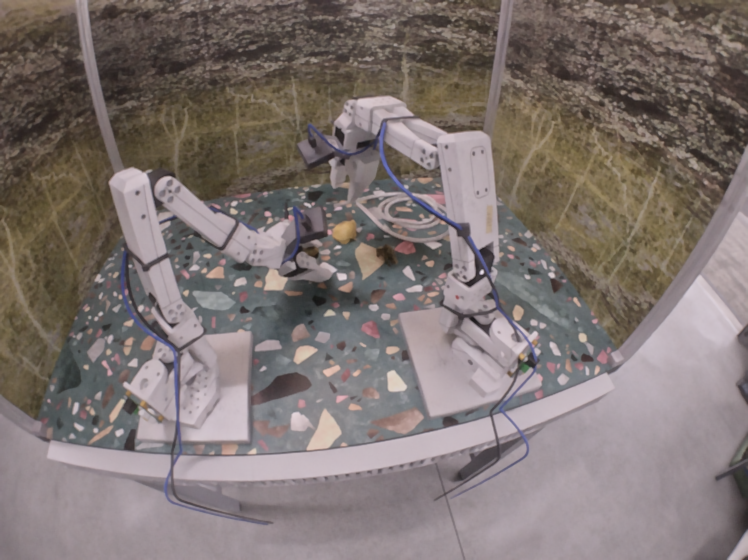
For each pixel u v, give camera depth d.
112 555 0.558
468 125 0.686
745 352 1.302
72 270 0.390
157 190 0.193
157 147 0.545
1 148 0.185
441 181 0.765
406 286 0.488
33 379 0.254
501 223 0.637
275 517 0.851
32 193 0.273
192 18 0.380
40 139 0.270
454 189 0.267
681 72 0.200
